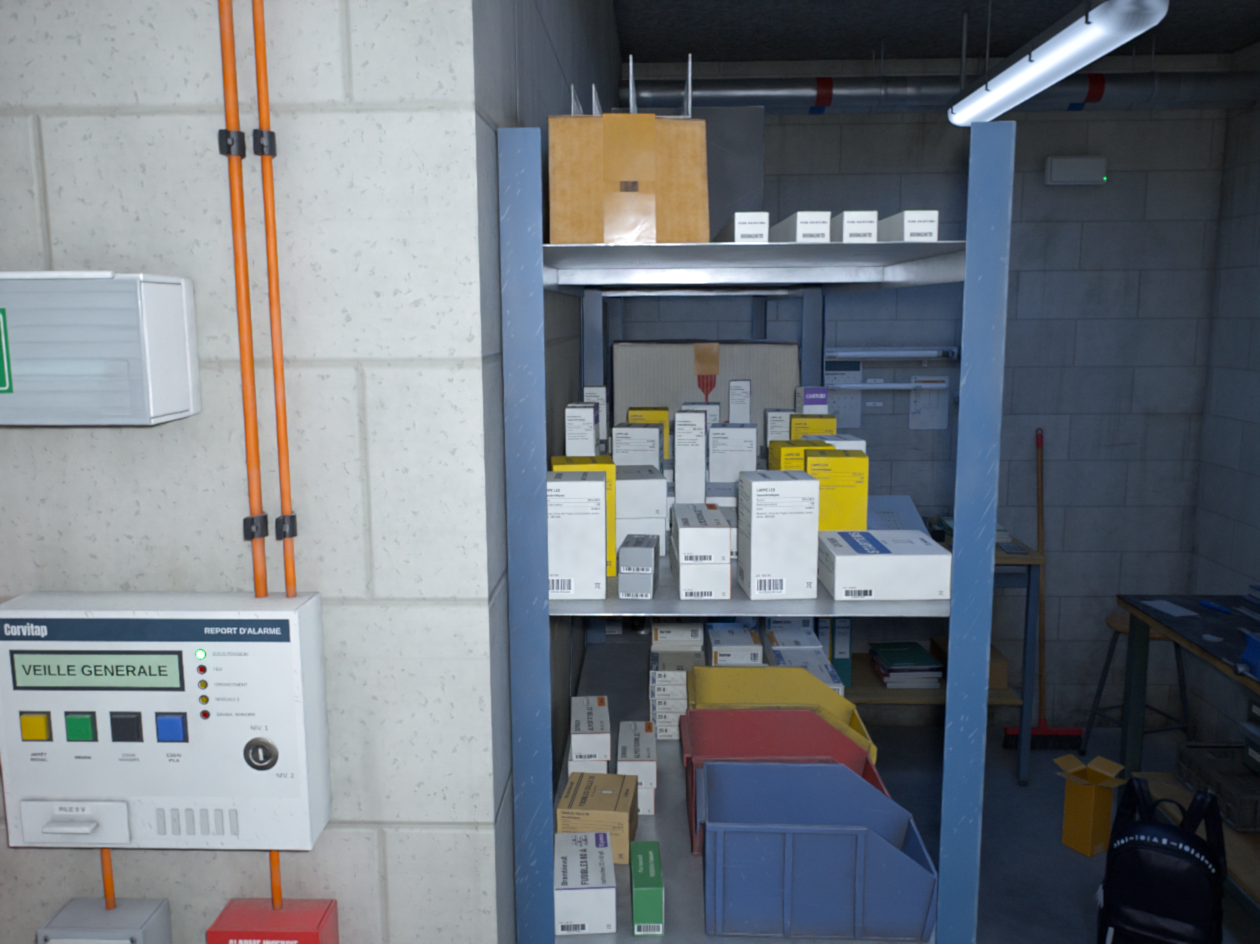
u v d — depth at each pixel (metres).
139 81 0.796
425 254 0.809
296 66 0.791
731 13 3.483
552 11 1.384
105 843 0.827
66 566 0.858
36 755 0.821
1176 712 4.498
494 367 0.885
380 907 0.894
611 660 1.890
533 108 1.168
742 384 1.774
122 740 0.817
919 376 4.315
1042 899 3.207
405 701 0.865
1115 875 2.886
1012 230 4.216
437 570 0.847
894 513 4.113
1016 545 3.958
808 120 4.180
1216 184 4.161
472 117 0.792
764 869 1.039
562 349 1.524
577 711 1.371
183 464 0.841
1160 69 4.103
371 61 0.788
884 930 1.041
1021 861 3.428
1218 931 2.779
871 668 4.287
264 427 0.834
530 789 0.980
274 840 0.825
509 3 0.978
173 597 0.838
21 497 0.850
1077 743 4.288
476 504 0.837
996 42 3.884
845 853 1.031
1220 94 3.765
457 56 0.785
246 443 0.816
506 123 0.958
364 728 0.870
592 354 1.909
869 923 1.040
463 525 0.840
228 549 0.850
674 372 1.960
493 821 0.879
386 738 0.871
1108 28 2.279
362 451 0.834
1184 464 4.335
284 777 0.817
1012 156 0.877
